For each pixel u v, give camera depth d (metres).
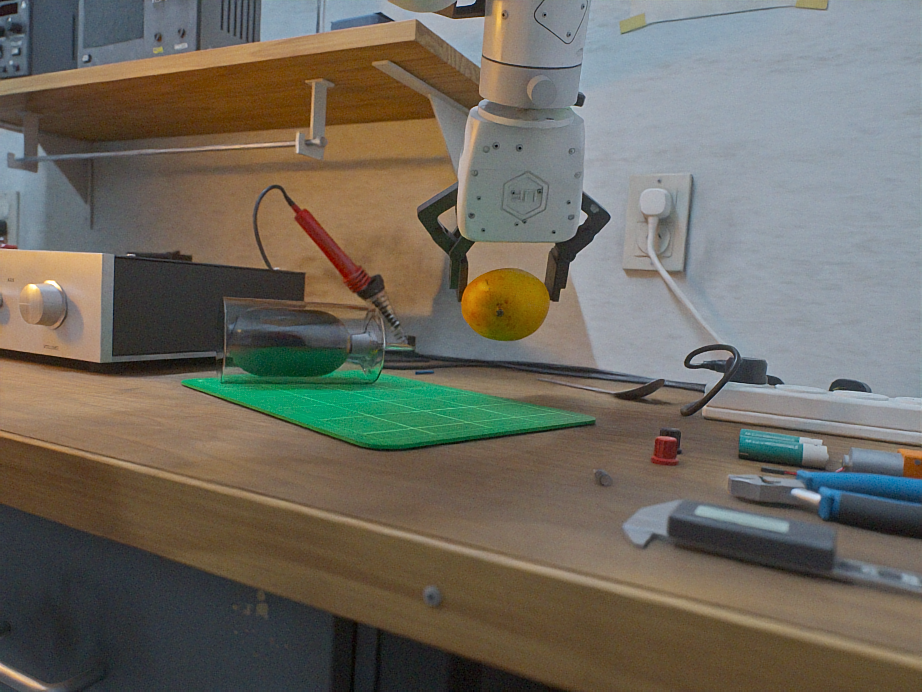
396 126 1.019
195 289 0.698
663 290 0.852
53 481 0.353
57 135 1.270
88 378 0.594
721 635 0.206
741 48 0.800
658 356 0.858
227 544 0.298
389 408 0.516
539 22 0.463
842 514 0.302
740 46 0.801
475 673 0.342
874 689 0.188
